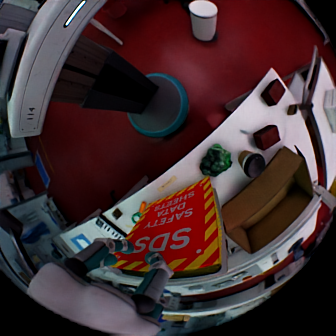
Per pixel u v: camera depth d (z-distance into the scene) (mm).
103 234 600
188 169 398
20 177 3411
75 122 1826
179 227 217
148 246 198
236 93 1042
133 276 152
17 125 137
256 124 307
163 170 1377
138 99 924
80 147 1824
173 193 422
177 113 1020
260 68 893
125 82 664
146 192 459
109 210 543
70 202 2190
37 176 2907
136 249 202
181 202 323
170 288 486
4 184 2432
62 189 2246
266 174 242
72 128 1867
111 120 1561
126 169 1544
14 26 86
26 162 2659
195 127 1224
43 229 1741
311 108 201
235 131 336
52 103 2100
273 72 258
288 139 256
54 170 2282
